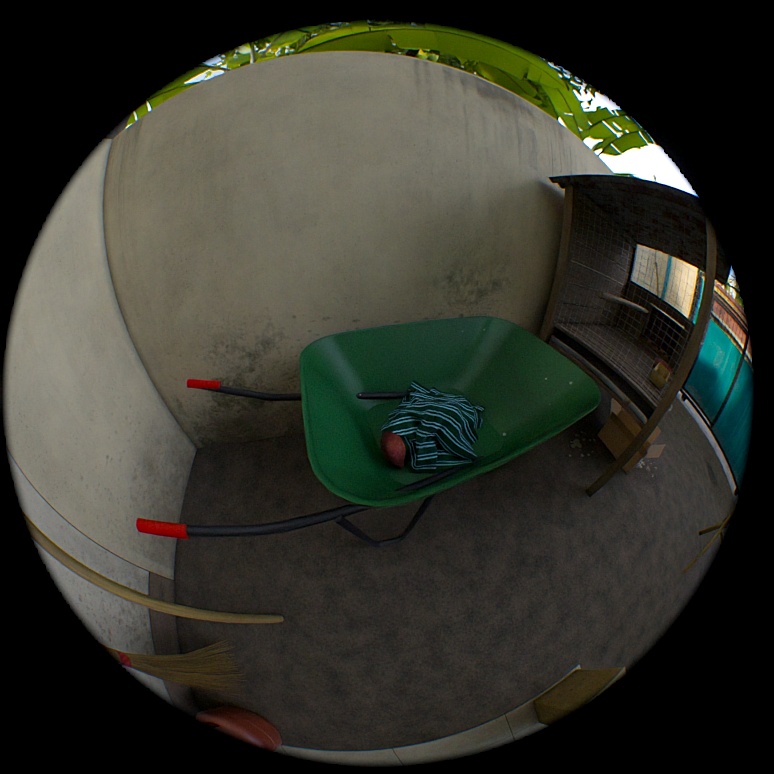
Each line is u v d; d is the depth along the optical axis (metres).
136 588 0.250
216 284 0.617
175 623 0.303
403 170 0.520
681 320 0.465
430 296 0.859
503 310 0.972
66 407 0.215
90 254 0.218
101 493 0.306
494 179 0.556
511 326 0.843
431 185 0.568
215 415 0.952
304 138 0.377
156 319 0.593
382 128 0.396
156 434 0.717
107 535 0.255
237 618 0.329
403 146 0.455
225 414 0.966
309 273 0.699
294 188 0.496
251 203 0.485
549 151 0.416
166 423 0.809
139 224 0.336
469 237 0.720
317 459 0.384
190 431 0.966
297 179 0.477
